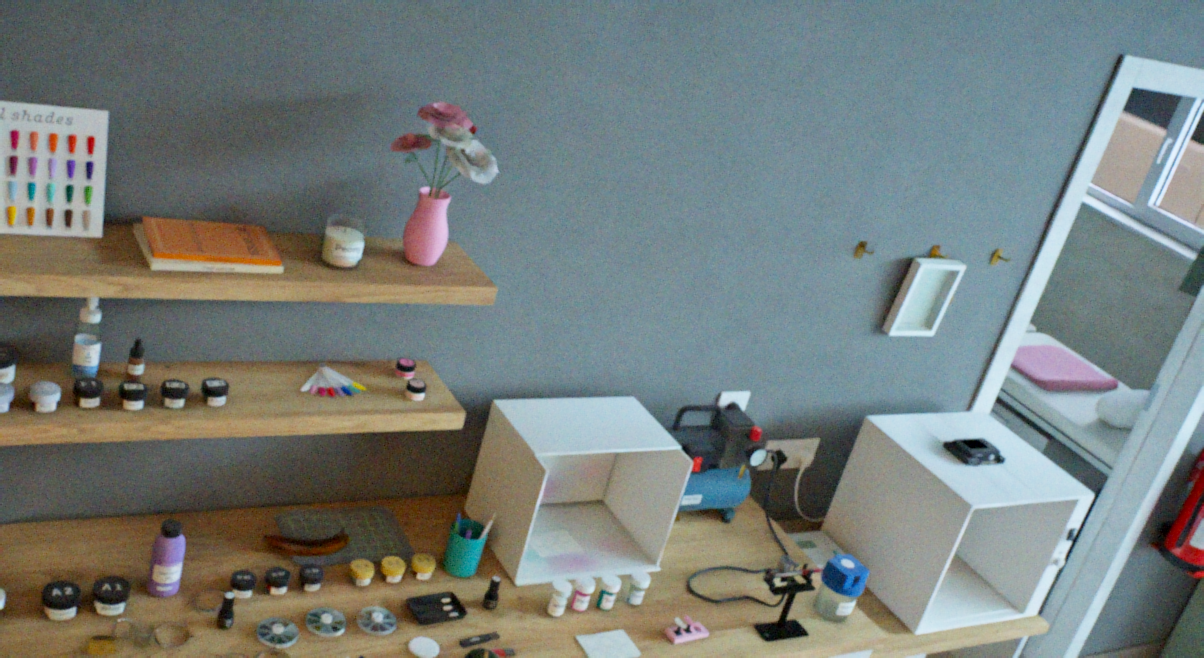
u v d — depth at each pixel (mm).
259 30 2080
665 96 2517
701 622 2546
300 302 2353
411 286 2208
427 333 2518
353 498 2626
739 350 2949
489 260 2505
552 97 2398
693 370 2910
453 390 2615
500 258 2515
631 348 2789
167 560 2170
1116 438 4893
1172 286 6428
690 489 2812
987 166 3048
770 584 2538
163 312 2235
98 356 2157
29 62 1940
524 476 2472
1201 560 4166
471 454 2719
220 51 2067
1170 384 4039
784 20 2565
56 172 2002
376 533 2527
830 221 2890
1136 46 3094
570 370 2737
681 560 2729
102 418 2068
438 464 2689
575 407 2651
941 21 2762
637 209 2617
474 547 2448
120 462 2335
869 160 2857
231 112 2123
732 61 2553
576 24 2348
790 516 3327
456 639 2306
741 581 2716
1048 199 3210
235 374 2303
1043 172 3153
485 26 2265
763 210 2779
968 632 3050
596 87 2432
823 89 2697
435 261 2304
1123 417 4934
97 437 2064
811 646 2570
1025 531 3172
